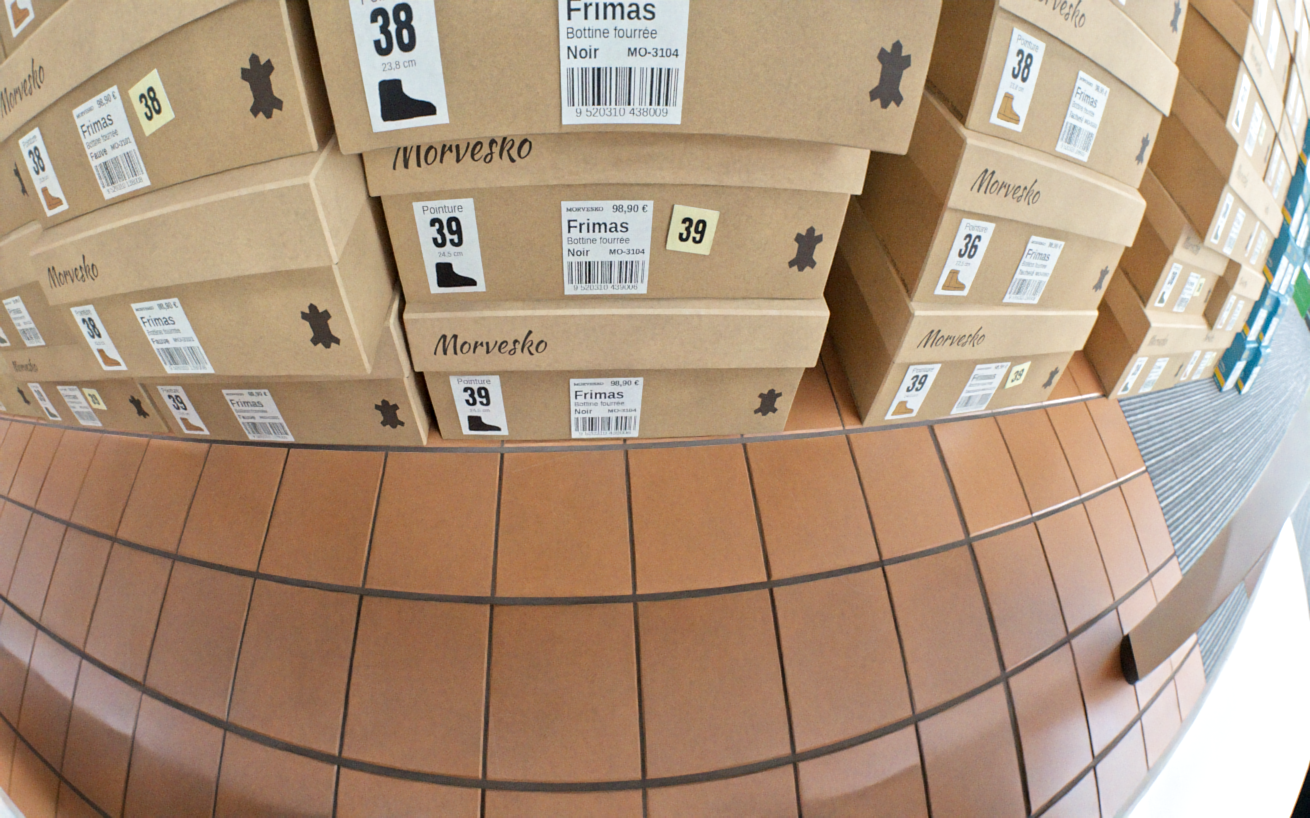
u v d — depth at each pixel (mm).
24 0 160
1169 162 271
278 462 427
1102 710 224
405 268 336
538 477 419
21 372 378
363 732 299
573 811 274
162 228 238
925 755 262
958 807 232
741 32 202
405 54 208
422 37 204
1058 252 302
